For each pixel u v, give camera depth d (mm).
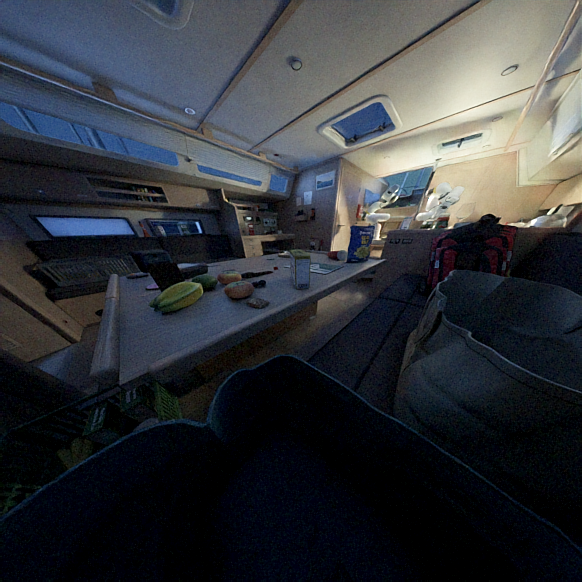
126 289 484
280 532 197
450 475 103
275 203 2810
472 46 726
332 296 1752
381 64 795
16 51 710
